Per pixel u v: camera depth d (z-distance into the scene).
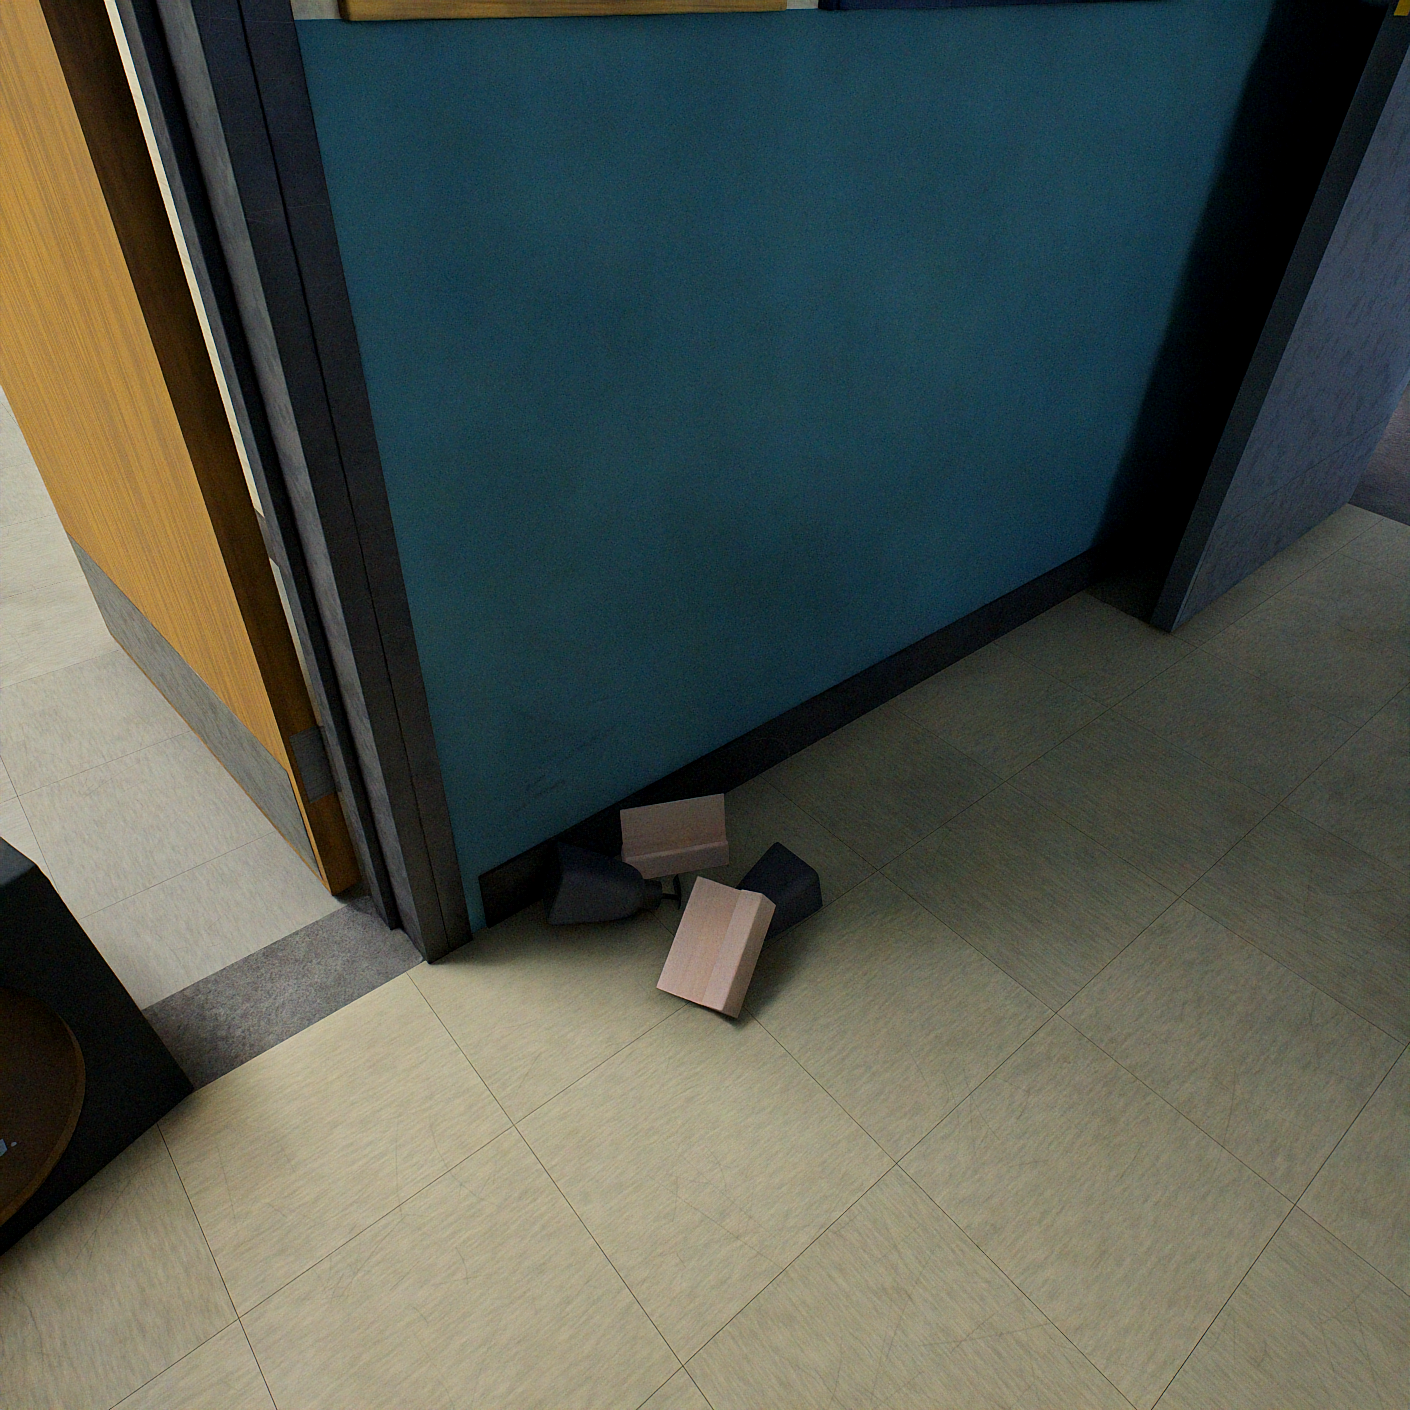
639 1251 1.005
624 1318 0.957
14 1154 1.040
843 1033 1.209
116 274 0.850
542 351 0.929
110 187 0.788
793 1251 1.010
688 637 1.287
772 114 0.963
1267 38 1.461
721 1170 1.072
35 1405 0.888
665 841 1.392
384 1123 1.100
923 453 1.424
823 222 1.076
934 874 1.416
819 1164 1.081
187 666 1.374
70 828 1.428
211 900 1.335
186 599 1.201
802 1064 1.174
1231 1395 0.926
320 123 0.715
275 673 1.104
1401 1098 1.169
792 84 0.961
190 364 0.890
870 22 0.984
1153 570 2.115
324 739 1.188
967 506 1.580
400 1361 0.923
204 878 1.364
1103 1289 0.993
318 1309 0.954
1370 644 1.920
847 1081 1.159
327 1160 1.066
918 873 1.417
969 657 1.840
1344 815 1.542
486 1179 1.056
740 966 1.202
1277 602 2.030
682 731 1.384
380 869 1.234
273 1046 1.169
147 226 0.817
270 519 0.935
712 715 1.412
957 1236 1.027
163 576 1.240
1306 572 2.130
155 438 0.987
